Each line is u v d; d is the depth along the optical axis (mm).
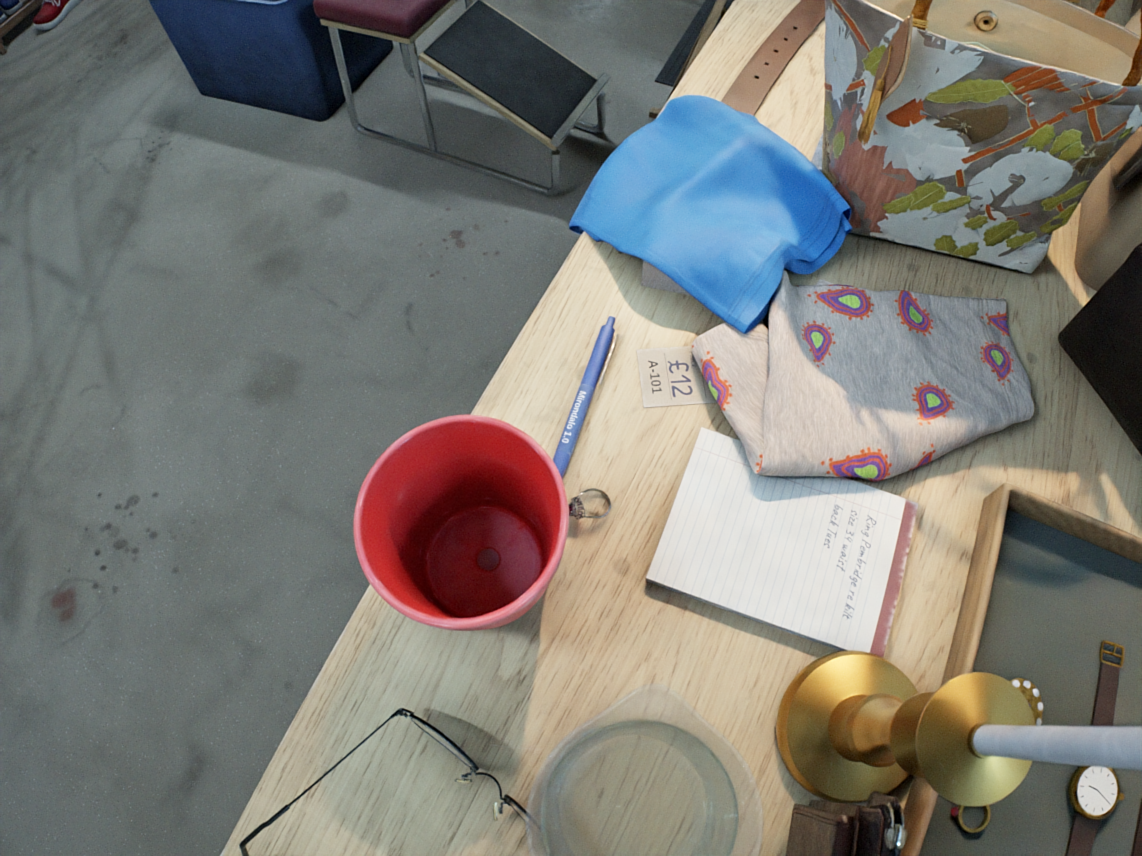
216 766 1145
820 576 420
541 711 396
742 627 416
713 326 505
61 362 1516
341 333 1530
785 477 447
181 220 1693
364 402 1456
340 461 1400
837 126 474
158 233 1677
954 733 235
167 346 1526
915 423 447
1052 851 342
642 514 447
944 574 426
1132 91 368
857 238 540
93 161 1818
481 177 1721
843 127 467
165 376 1492
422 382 1475
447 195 1697
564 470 453
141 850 1070
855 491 443
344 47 1747
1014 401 460
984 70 382
